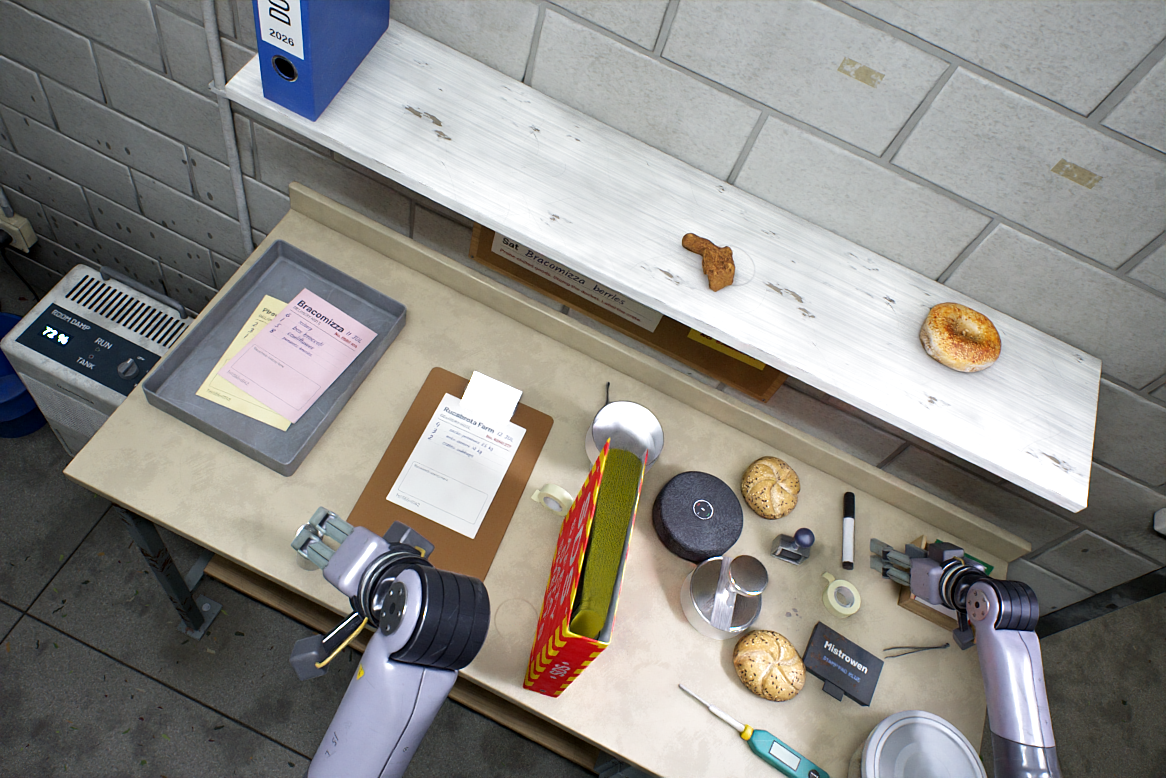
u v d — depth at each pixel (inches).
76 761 74.20
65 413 74.19
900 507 60.35
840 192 43.48
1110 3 32.56
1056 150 37.58
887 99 38.85
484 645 50.36
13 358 68.90
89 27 57.14
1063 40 34.16
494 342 60.40
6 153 74.19
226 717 78.12
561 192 42.93
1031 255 42.04
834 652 53.88
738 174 45.14
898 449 57.24
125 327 70.77
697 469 58.84
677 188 44.68
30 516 82.81
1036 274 42.74
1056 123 36.70
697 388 59.20
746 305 41.88
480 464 55.50
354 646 73.83
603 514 42.95
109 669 78.00
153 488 50.87
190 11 52.27
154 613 80.93
